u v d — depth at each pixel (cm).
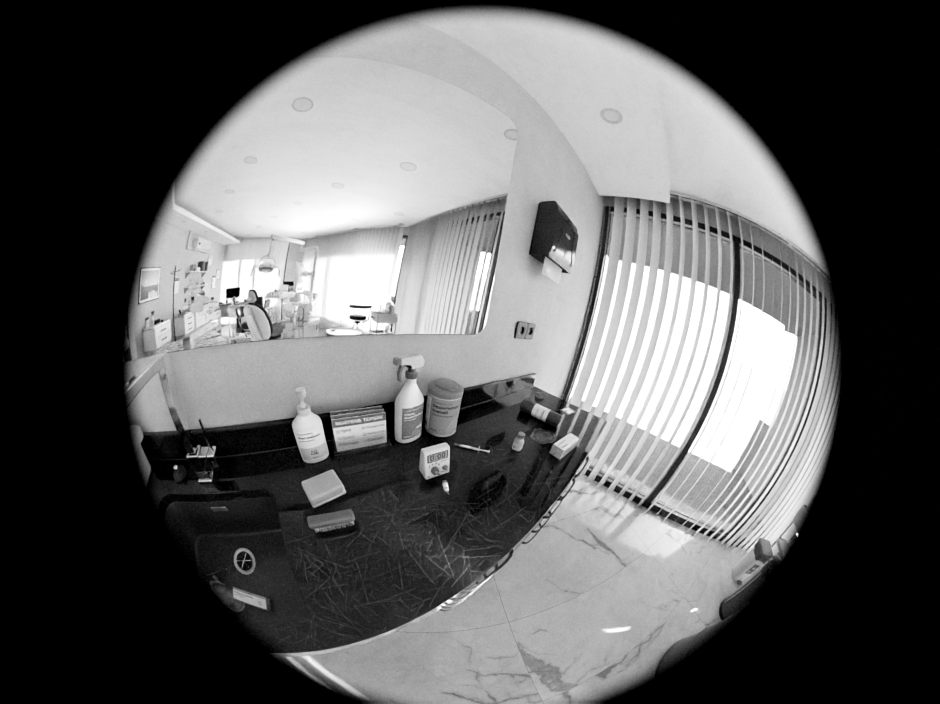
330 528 23.8
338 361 44.7
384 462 46.2
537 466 57.2
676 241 141.7
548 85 28.8
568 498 139.0
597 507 128.3
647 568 61.8
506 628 41.1
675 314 105.0
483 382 91.1
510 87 32.0
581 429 83.3
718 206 49.6
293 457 34.6
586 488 150.7
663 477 115.2
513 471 53.8
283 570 14.2
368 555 22.2
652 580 50.3
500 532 34.2
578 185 92.7
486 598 59.3
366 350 49.7
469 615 48.1
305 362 38.1
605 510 124.4
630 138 44.5
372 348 50.8
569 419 91.0
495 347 88.5
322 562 16.5
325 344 40.9
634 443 238.1
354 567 18.7
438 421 60.4
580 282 134.0
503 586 67.4
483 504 41.1
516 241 74.4
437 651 24.2
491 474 51.4
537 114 48.2
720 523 66.1
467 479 48.1
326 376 43.3
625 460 198.3
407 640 26.9
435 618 43.5
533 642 31.1
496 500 42.9
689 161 36.9
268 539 18.7
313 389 41.3
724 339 76.9
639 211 110.4
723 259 102.3
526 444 67.6
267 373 30.8
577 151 76.6
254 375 28.1
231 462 20.4
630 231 116.1
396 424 53.5
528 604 55.6
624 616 32.6
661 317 113.9
